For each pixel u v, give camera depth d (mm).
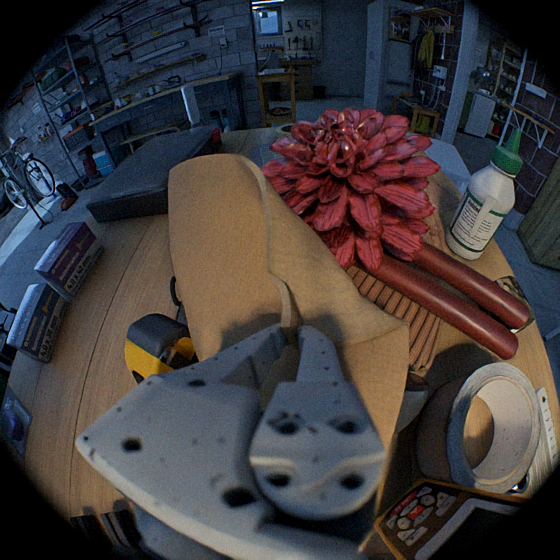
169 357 143
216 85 1485
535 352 153
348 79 3806
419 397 105
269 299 140
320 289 125
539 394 103
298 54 3413
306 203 133
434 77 1822
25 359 178
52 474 97
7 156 1716
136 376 135
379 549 80
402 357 103
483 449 114
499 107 2584
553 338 777
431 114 2026
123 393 168
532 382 135
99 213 324
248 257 151
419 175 113
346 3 2329
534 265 1122
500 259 235
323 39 3091
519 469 66
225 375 66
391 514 92
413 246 134
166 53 1485
